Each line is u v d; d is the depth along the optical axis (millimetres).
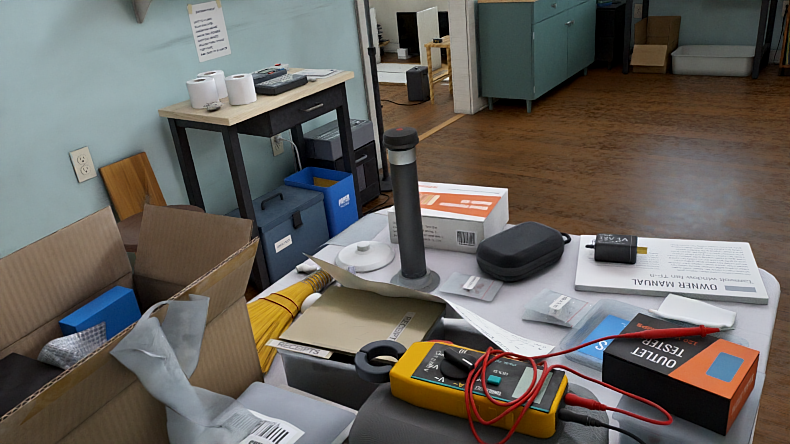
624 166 3406
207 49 2647
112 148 2380
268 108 2359
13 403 633
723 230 2674
